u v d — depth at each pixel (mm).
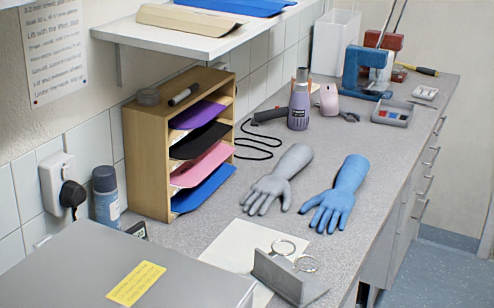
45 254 1053
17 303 940
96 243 1086
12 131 1126
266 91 2231
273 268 1256
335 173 1753
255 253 1291
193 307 942
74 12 1198
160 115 1369
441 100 2295
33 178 1204
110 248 1074
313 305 1242
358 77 2504
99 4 1264
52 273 1007
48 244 1080
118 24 1288
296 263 1248
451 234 2910
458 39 2528
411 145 1935
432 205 2899
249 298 987
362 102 2256
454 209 2852
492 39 2463
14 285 978
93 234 1111
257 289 1282
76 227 1130
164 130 1375
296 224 1509
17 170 1158
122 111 1414
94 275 1006
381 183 1708
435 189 2857
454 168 2768
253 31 1290
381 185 1697
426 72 2542
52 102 1206
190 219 1517
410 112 2173
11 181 1151
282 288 1253
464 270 2793
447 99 2309
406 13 2588
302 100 1959
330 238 1459
